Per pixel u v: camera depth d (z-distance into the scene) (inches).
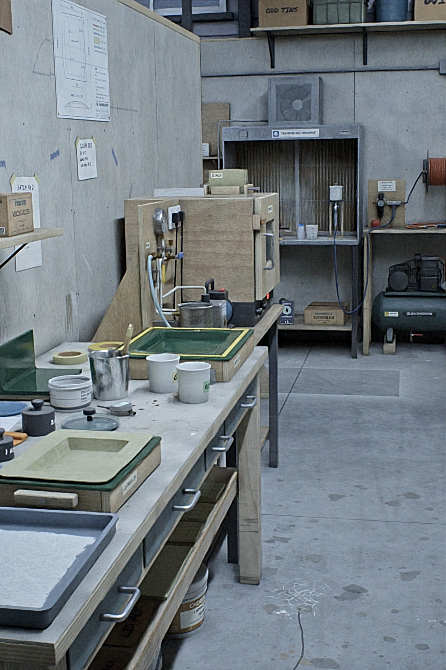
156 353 106.90
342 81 275.07
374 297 286.16
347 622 115.67
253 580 126.32
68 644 50.46
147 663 81.21
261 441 165.18
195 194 156.90
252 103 281.64
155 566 94.73
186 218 146.34
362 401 219.47
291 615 117.79
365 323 267.76
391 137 275.51
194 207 145.73
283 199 279.12
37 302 119.71
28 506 66.43
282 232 276.31
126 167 156.73
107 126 146.26
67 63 127.97
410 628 113.79
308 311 269.82
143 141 166.52
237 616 117.83
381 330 287.94
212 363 103.98
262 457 180.21
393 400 219.78
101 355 99.89
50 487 65.71
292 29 263.54
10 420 90.38
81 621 52.50
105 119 144.89
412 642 110.47
